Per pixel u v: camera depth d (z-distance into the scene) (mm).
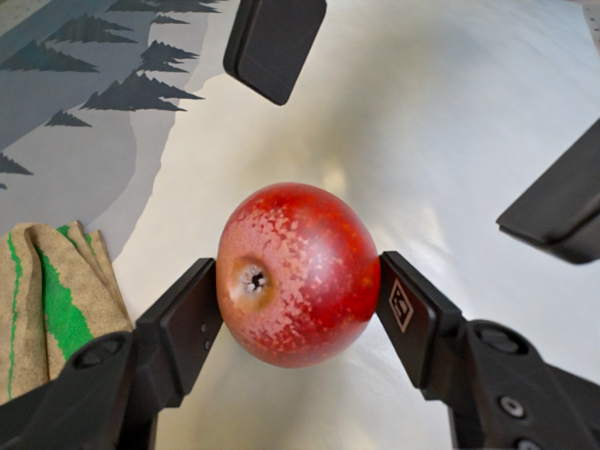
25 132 236
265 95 85
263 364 141
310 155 208
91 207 194
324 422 129
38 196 201
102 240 178
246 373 140
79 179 207
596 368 134
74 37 309
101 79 268
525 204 54
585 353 137
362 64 260
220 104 241
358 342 144
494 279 157
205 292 78
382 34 282
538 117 216
